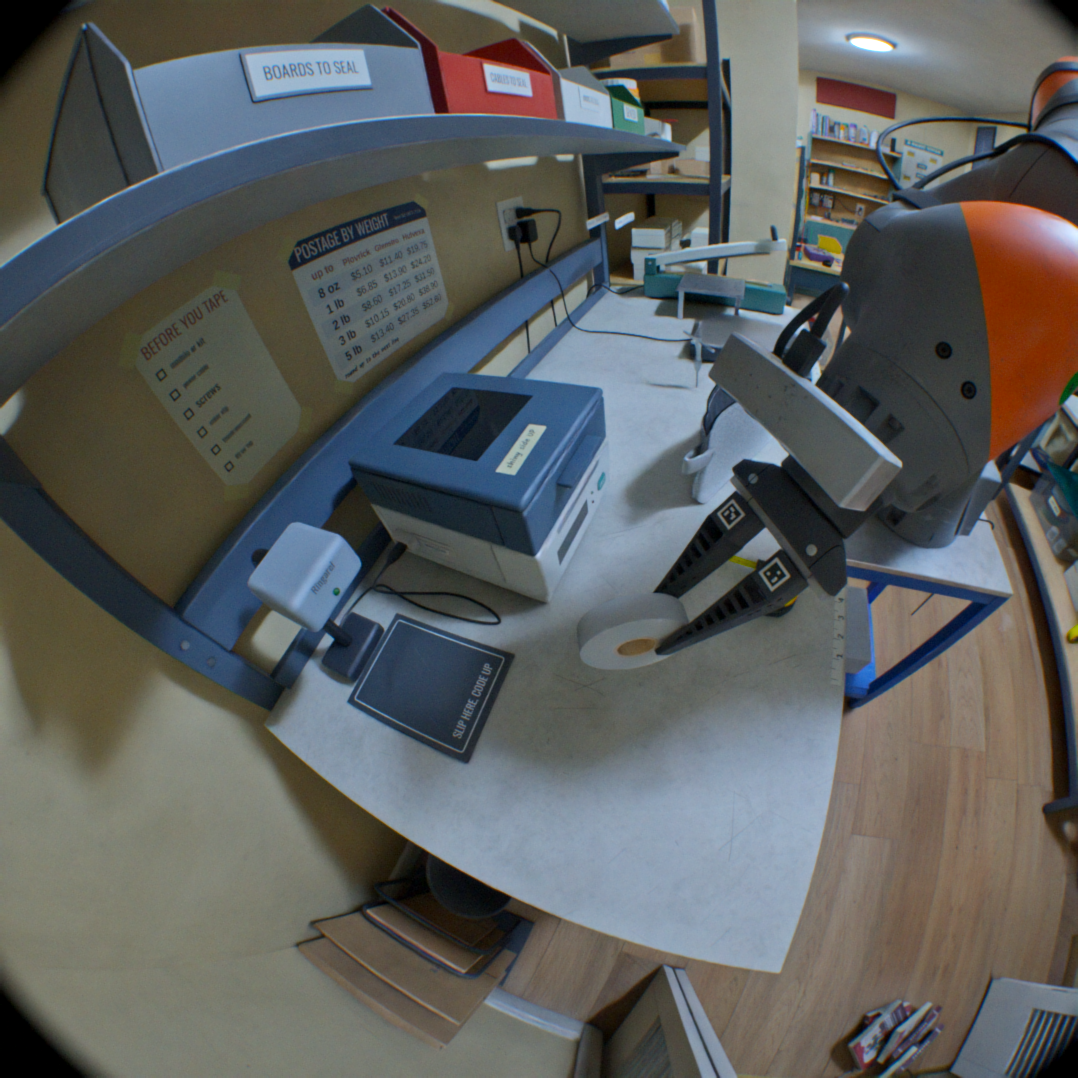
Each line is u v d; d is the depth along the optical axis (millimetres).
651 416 680
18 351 55
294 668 428
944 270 109
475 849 304
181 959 232
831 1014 445
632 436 649
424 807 333
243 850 406
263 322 354
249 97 70
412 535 482
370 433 500
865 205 2526
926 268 117
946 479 138
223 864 364
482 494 353
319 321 425
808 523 187
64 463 187
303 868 530
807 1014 470
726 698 371
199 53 111
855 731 1001
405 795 341
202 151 69
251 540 365
